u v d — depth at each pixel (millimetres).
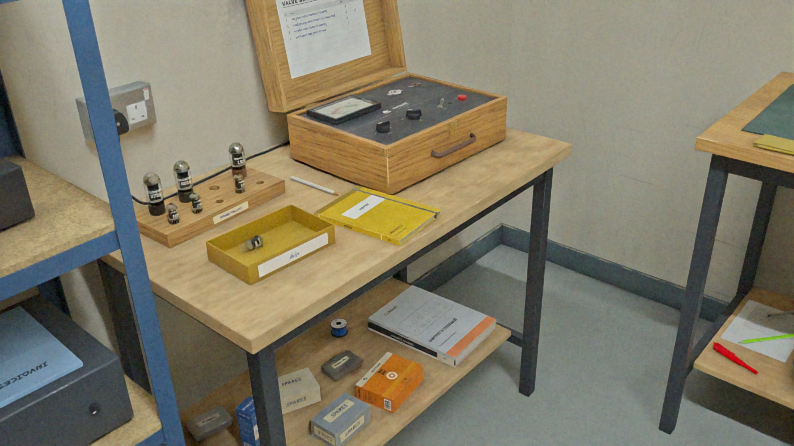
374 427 1759
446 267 2651
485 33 2424
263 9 1609
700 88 2180
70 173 1471
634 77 2303
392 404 1785
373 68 1936
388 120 1600
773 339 2008
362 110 1685
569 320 2463
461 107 1720
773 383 1860
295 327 1208
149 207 1438
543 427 2032
